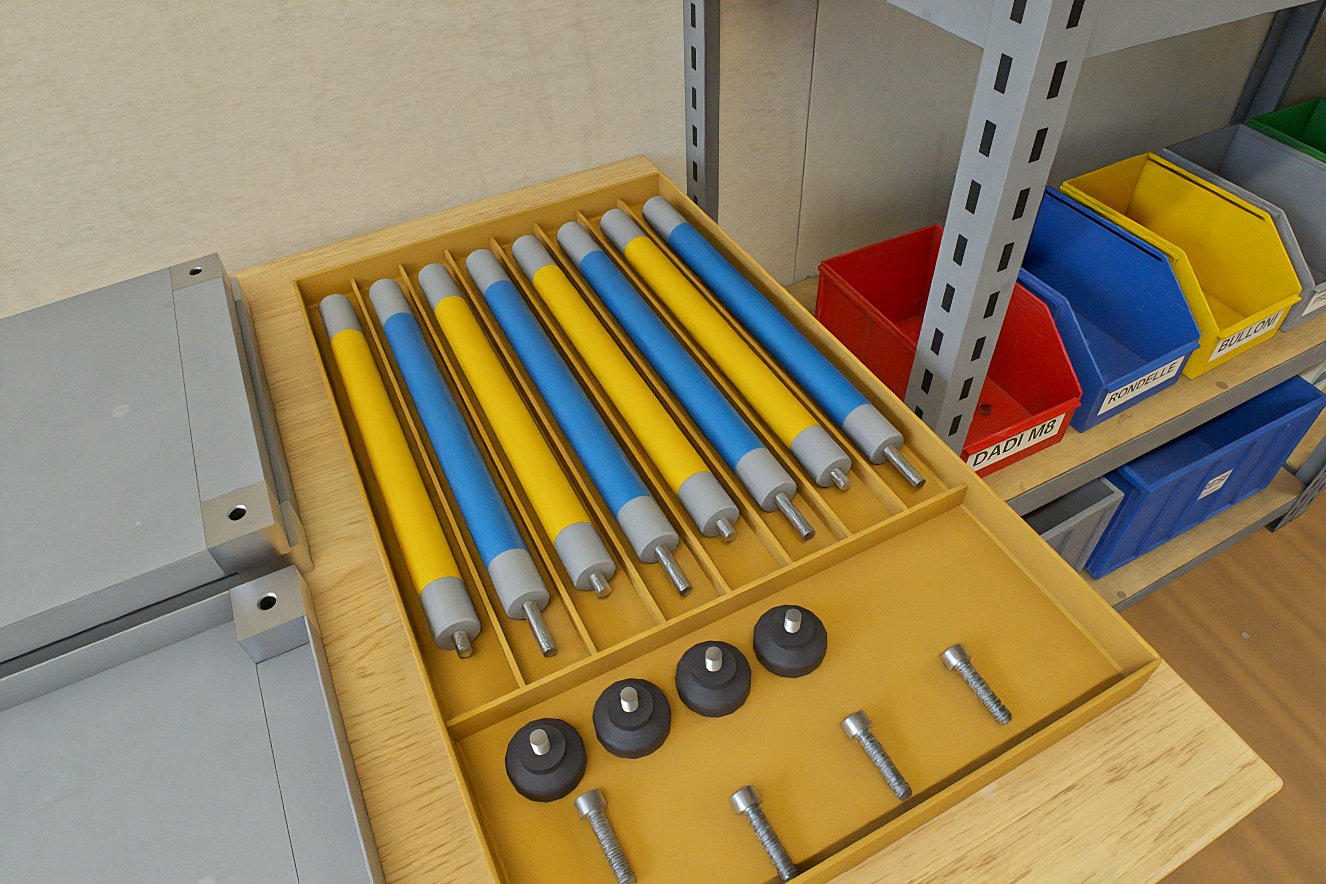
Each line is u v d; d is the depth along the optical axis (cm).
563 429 52.7
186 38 58.1
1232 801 36.9
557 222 70.8
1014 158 46.4
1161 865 35.2
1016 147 45.8
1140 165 98.9
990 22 43.9
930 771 38.4
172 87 59.7
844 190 97.9
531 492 48.6
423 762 40.0
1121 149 117.3
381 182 72.0
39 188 59.8
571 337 58.7
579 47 72.2
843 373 56.2
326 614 46.0
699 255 63.8
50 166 59.2
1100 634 42.0
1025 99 43.7
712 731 40.2
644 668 42.7
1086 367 79.8
